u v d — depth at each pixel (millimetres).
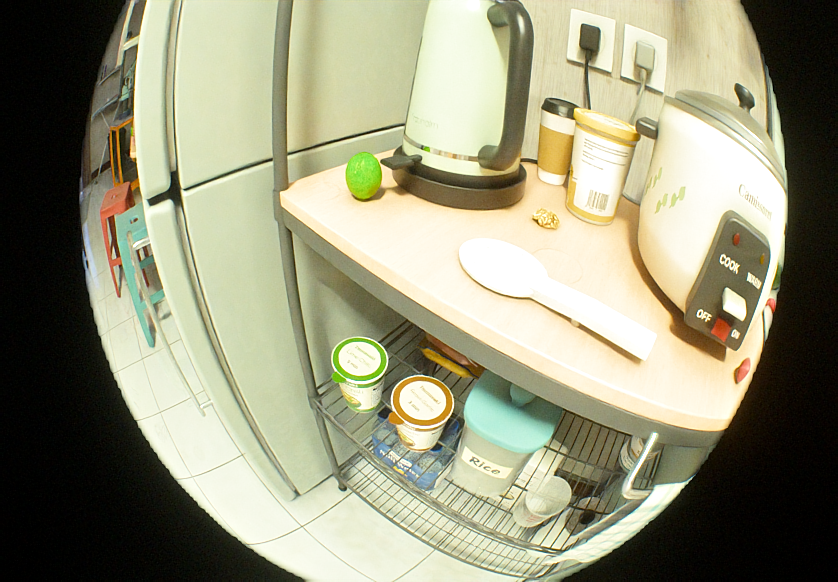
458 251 311
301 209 348
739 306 133
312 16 379
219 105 313
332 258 332
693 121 203
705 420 122
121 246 722
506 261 290
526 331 228
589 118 350
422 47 383
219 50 288
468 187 387
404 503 700
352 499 682
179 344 964
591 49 457
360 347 519
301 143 434
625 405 173
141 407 536
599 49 457
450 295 257
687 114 212
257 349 445
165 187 274
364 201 376
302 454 593
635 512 118
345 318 613
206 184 327
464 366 596
